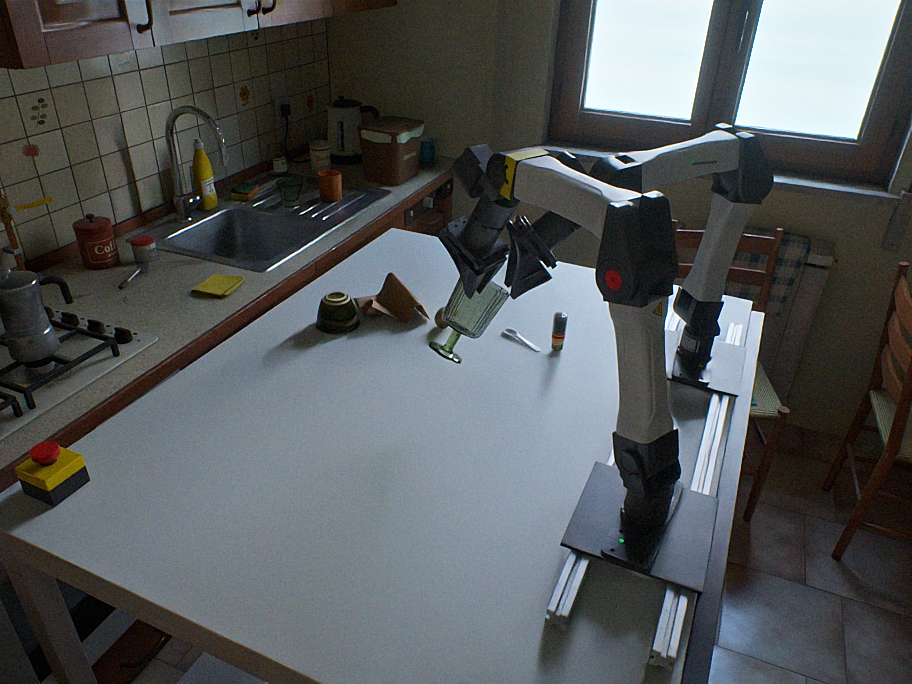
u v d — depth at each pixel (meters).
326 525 1.045
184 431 1.227
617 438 0.968
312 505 1.080
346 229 2.141
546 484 1.135
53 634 1.182
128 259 1.912
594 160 2.564
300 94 2.716
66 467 1.063
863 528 2.319
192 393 1.326
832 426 2.738
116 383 1.403
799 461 2.607
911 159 2.212
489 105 2.674
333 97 2.923
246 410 1.285
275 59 2.530
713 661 1.879
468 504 1.091
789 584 2.110
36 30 1.355
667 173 1.153
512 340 1.529
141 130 2.043
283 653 0.860
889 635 1.964
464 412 1.298
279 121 2.619
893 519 2.358
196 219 2.173
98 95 1.882
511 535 1.038
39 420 1.294
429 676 0.839
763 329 2.542
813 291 2.406
